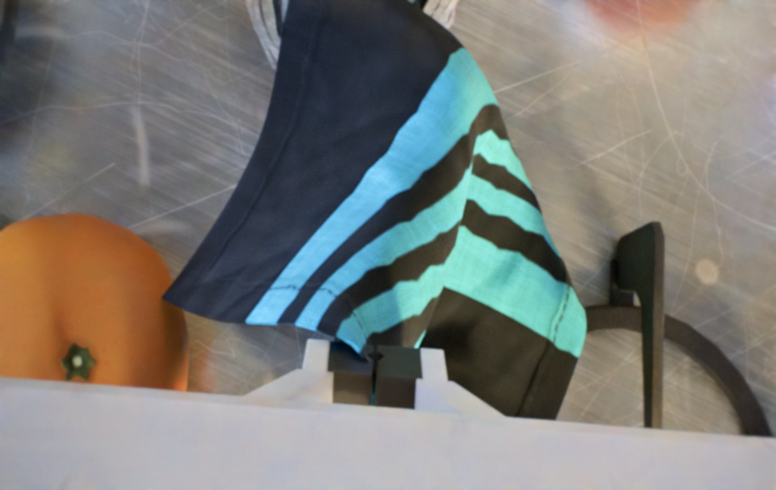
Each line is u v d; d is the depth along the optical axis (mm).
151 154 313
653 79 322
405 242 230
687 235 318
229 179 313
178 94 315
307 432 147
